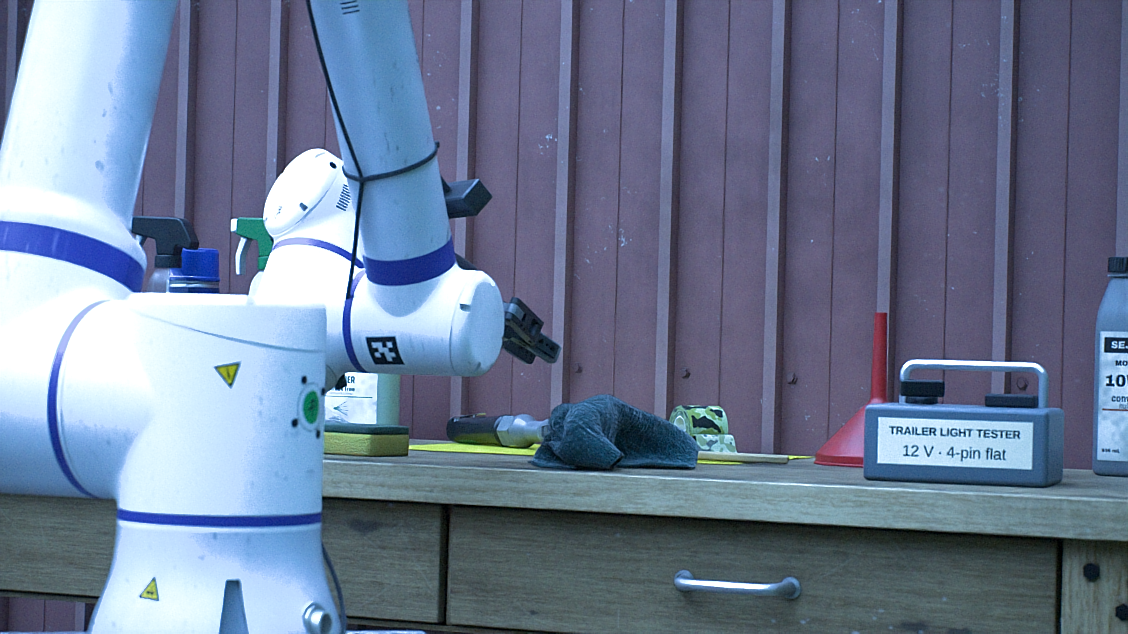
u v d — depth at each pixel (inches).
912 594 95.29
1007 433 97.53
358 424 110.05
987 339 118.06
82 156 82.36
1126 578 91.83
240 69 134.82
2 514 112.18
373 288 94.69
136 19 84.26
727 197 123.47
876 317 112.37
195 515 76.20
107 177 82.73
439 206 93.66
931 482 98.56
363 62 90.36
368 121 91.28
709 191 123.85
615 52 126.05
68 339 78.50
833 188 121.22
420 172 92.54
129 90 83.74
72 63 83.15
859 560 96.16
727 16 123.67
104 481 78.61
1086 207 116.32
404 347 94.65
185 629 75.37
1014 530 92.37
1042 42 117.31
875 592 95.88
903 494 94.09
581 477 99.38
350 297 95.52
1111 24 116.05
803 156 121.92
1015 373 117.48
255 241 134.21
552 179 127.27
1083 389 116.18
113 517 109.82
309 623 76.91
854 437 110.97
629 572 99.97
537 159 127.63
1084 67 116.50
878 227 120.32
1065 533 91.61
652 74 125.21
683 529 99.09
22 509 111.75
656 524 99.55
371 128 91.38
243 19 134.81
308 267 97.18
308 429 77.80
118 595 76.90
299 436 77.42
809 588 96.94
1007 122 117.24
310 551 78.01
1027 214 117.42
